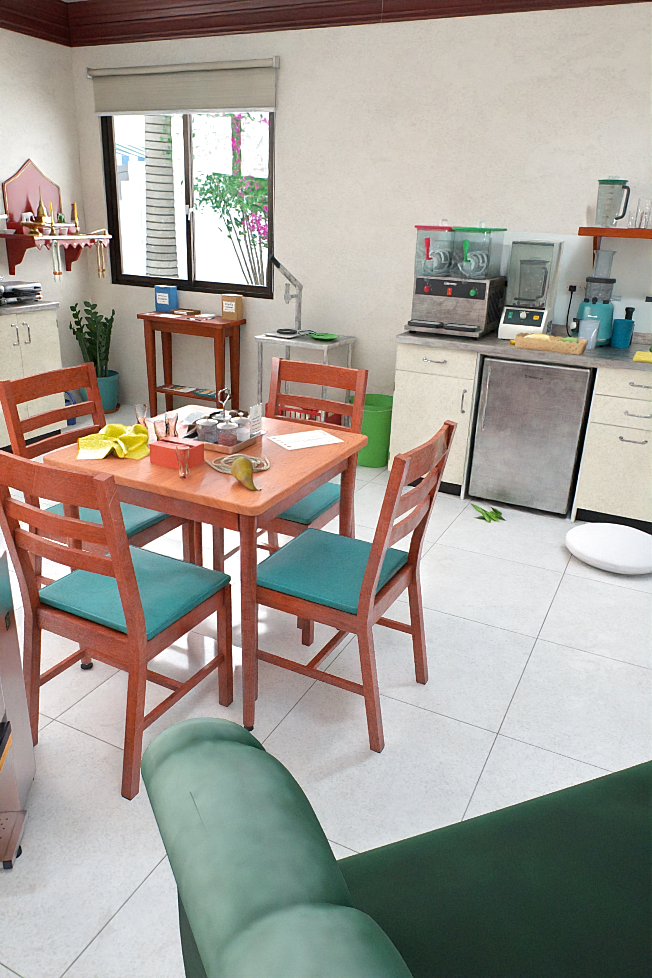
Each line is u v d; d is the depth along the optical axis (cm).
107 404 529.8
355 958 72.1
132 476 199.2
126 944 151.2
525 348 353.8
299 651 254.0
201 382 519.7
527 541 347.7
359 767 201.9
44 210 476.3
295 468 210.3
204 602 201.2
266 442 232.7
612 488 355.4
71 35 477.4
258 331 485.0
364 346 453.5
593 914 113.8
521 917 113.0
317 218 441.2
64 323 524.0
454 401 378.3
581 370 345.0
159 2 438.5
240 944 74.1
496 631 271.0
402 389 389.4
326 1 397.5
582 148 365.6
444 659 252.6
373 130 409.7
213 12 428.2
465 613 282.5
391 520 182.2
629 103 350.7
